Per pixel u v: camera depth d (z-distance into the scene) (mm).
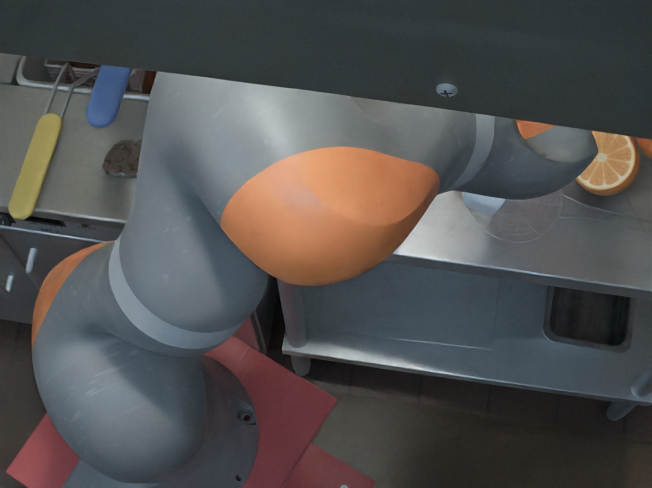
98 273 1003
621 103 387
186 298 917
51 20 394
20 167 1620
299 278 808
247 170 773
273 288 2241
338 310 2214
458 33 362
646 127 399
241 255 923
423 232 1578
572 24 346
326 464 2349
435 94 403
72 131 1640
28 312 2204
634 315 2116
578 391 2168
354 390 2417
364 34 372
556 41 356
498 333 2211
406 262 1590
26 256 1852
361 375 2428
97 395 1070
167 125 828
